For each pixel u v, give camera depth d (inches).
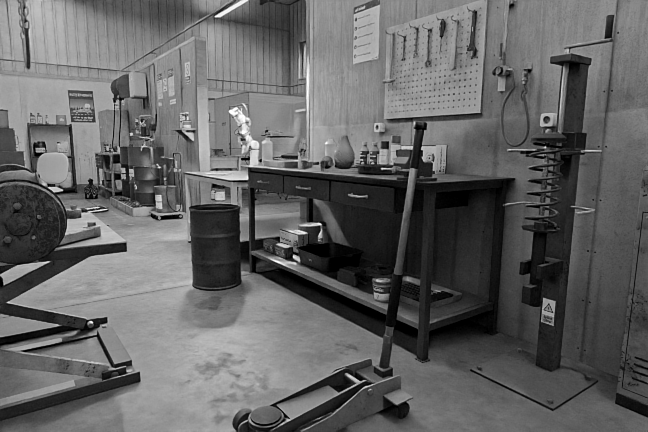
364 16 130.07
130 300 120.83
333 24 142.33
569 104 76.36
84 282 136.28
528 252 94.71
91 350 91.32
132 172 281.66
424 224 84.04
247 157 408.52
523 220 95.03
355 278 109.27
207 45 449.39
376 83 128.42
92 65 393.21
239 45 468.79
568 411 71.43
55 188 241.93
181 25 432.34
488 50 98.45
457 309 95.24
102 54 396.58
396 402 67.14
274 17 487.67
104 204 314.22
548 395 75.15
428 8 110.96
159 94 302.43
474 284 106.59
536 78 90.20
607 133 80.44
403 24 117.25
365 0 129.30
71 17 379.55
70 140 390.06
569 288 88.29
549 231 74.03
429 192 82.40
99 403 72.64
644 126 75.72
